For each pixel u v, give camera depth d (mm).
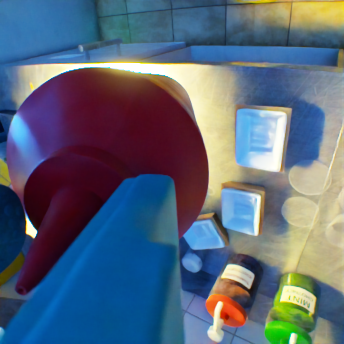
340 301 612
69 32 1410
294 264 627
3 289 828
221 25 1224
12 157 90
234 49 1148
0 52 1126
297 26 1067
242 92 472
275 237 613
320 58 994
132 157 76
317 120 430
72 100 78
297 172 499
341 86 384
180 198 89
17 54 1197
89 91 78
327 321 664
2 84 871
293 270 639
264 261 675
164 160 81
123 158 75
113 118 76
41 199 72
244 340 652
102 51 1147
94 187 70
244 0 968
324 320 667
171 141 83
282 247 618
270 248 640
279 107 418
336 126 419
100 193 70
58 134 75
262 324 679
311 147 460
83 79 80
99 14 1527
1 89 892
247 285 617
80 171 68
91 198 68
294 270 637
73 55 1113
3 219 68
